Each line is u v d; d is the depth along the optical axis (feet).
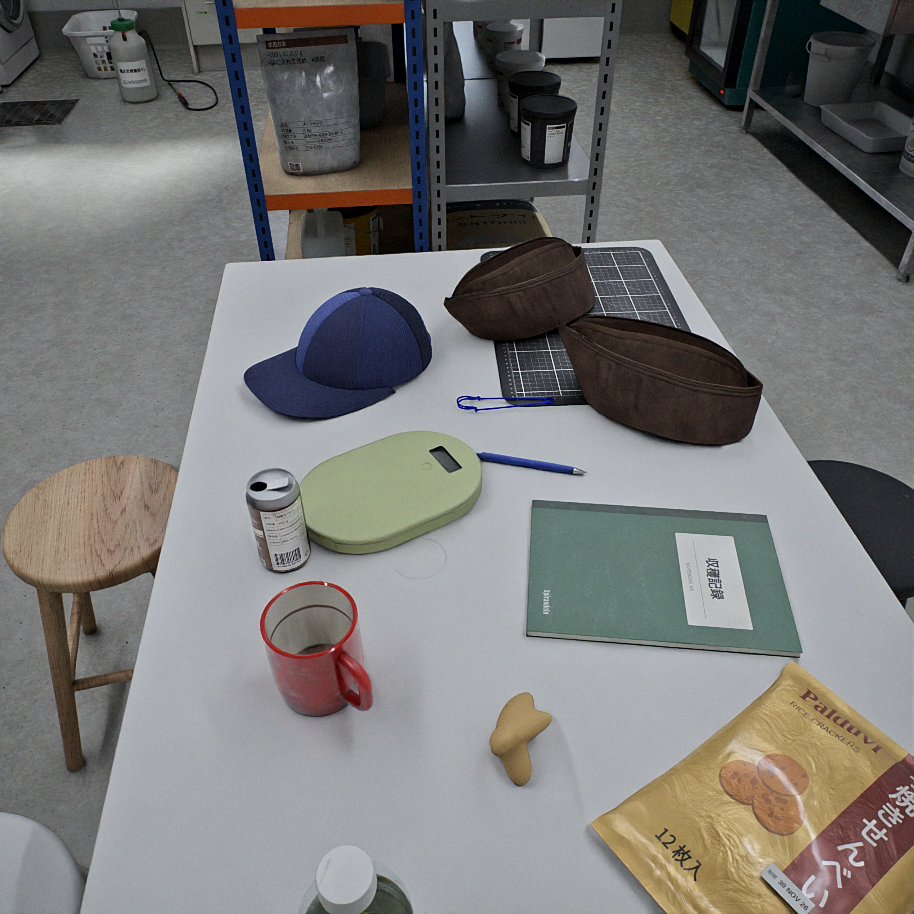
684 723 2.396
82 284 9.369
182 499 3.132
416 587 2.793
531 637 2.632
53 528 4.300
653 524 2.974
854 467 4.620
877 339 8.397
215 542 2.959
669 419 3.309
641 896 2.033
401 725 2.396
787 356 8.170
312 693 2.315
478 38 10.099
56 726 5.090
